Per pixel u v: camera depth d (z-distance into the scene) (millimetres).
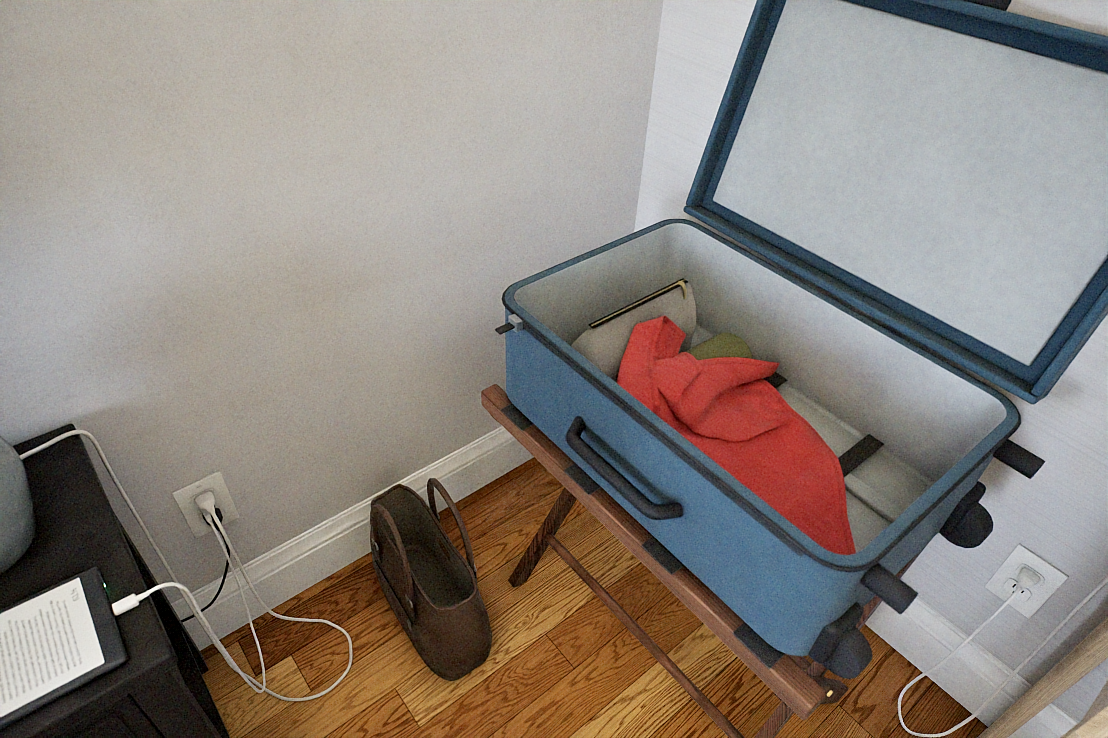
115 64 726
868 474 933
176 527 1099
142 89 753
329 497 1284
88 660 650
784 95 965
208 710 1047
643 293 1135
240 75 807
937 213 853
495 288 1265
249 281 952
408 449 1352
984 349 849
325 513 1300
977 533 848
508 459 1565
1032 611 1070
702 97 1167
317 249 991
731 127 1040
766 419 986
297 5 805
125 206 804
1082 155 740
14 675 638
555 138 1163
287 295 1001
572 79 1118
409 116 971
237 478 1123
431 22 918
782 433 964
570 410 891
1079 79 730
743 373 991
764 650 775
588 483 939
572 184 1246
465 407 1394
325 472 1242
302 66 845
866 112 890
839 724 1211
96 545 750
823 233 962
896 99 862
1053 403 927
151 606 702
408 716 1193
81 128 738
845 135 915
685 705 1224
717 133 1031
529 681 1245
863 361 932
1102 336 851
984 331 840
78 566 731
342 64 874
